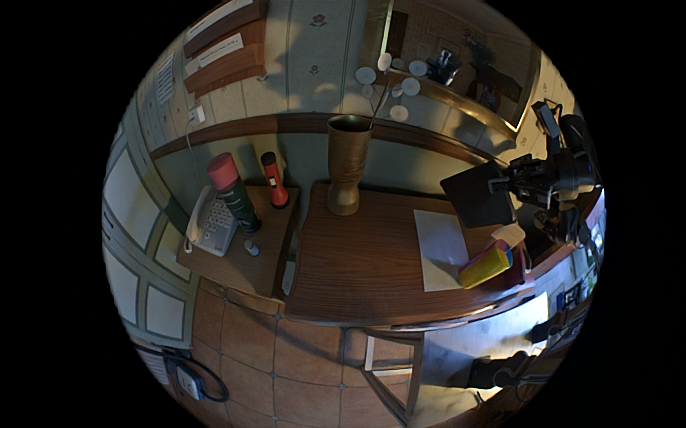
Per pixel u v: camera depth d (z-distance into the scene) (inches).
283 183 21.85
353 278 13.94
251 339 30.66
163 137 11.01
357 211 18.01
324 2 3.95
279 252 16.09
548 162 3.93
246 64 7.49
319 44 8.05
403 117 9.78
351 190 15.59
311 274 13.72
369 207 18.49
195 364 16.96
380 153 17.61
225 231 15.18
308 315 11.70
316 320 11.84
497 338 10.07
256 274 14.35
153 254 16.03
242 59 6.81
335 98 12.69
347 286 13.49
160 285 16.67
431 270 14.90
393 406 9.72
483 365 7.58
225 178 10.22
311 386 25.91
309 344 33.21
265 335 32.36
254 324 33.41
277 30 5.96
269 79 10.35
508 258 9.49
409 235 16.97
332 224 16.78
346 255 15.09
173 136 11.93
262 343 30.82
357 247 15.65
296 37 7.10
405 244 16.32
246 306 35.76
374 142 16.53
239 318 33.23
